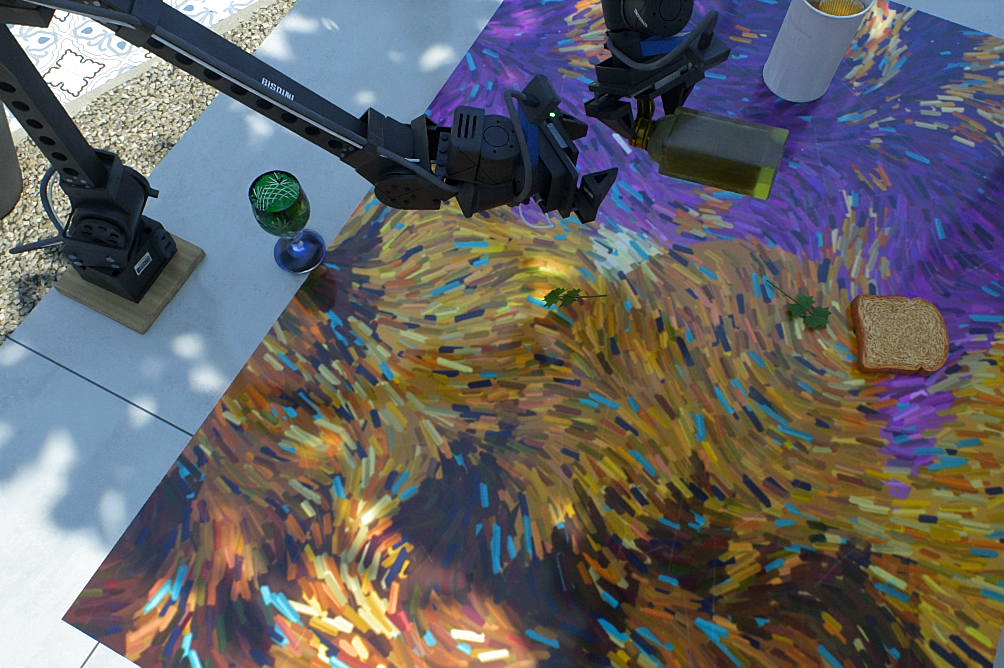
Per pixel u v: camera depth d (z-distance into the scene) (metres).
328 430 1.108
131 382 1.137
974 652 1.001
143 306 1.166
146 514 1.060
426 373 1.144
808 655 0.997
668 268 1.218
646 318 1.183
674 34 0.888
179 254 1.202
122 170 1.025
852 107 1.345
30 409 1.119
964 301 1.199
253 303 1.189
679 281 1.209
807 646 1.001
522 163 0.930
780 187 1.279
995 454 1.104
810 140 1.317
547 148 0.940
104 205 1.019
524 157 0.849
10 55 0.821
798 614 1.016
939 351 1.144
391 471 1.086
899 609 1.020
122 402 1.125
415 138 0.914
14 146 2.117
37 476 1.081
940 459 1.100
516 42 1.398
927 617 1.017
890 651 1.000
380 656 0.991
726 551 1.047
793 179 1.286
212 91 2.345
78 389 1.132
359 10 1.427
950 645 1.004
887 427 1.118
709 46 0.866
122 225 1.032
